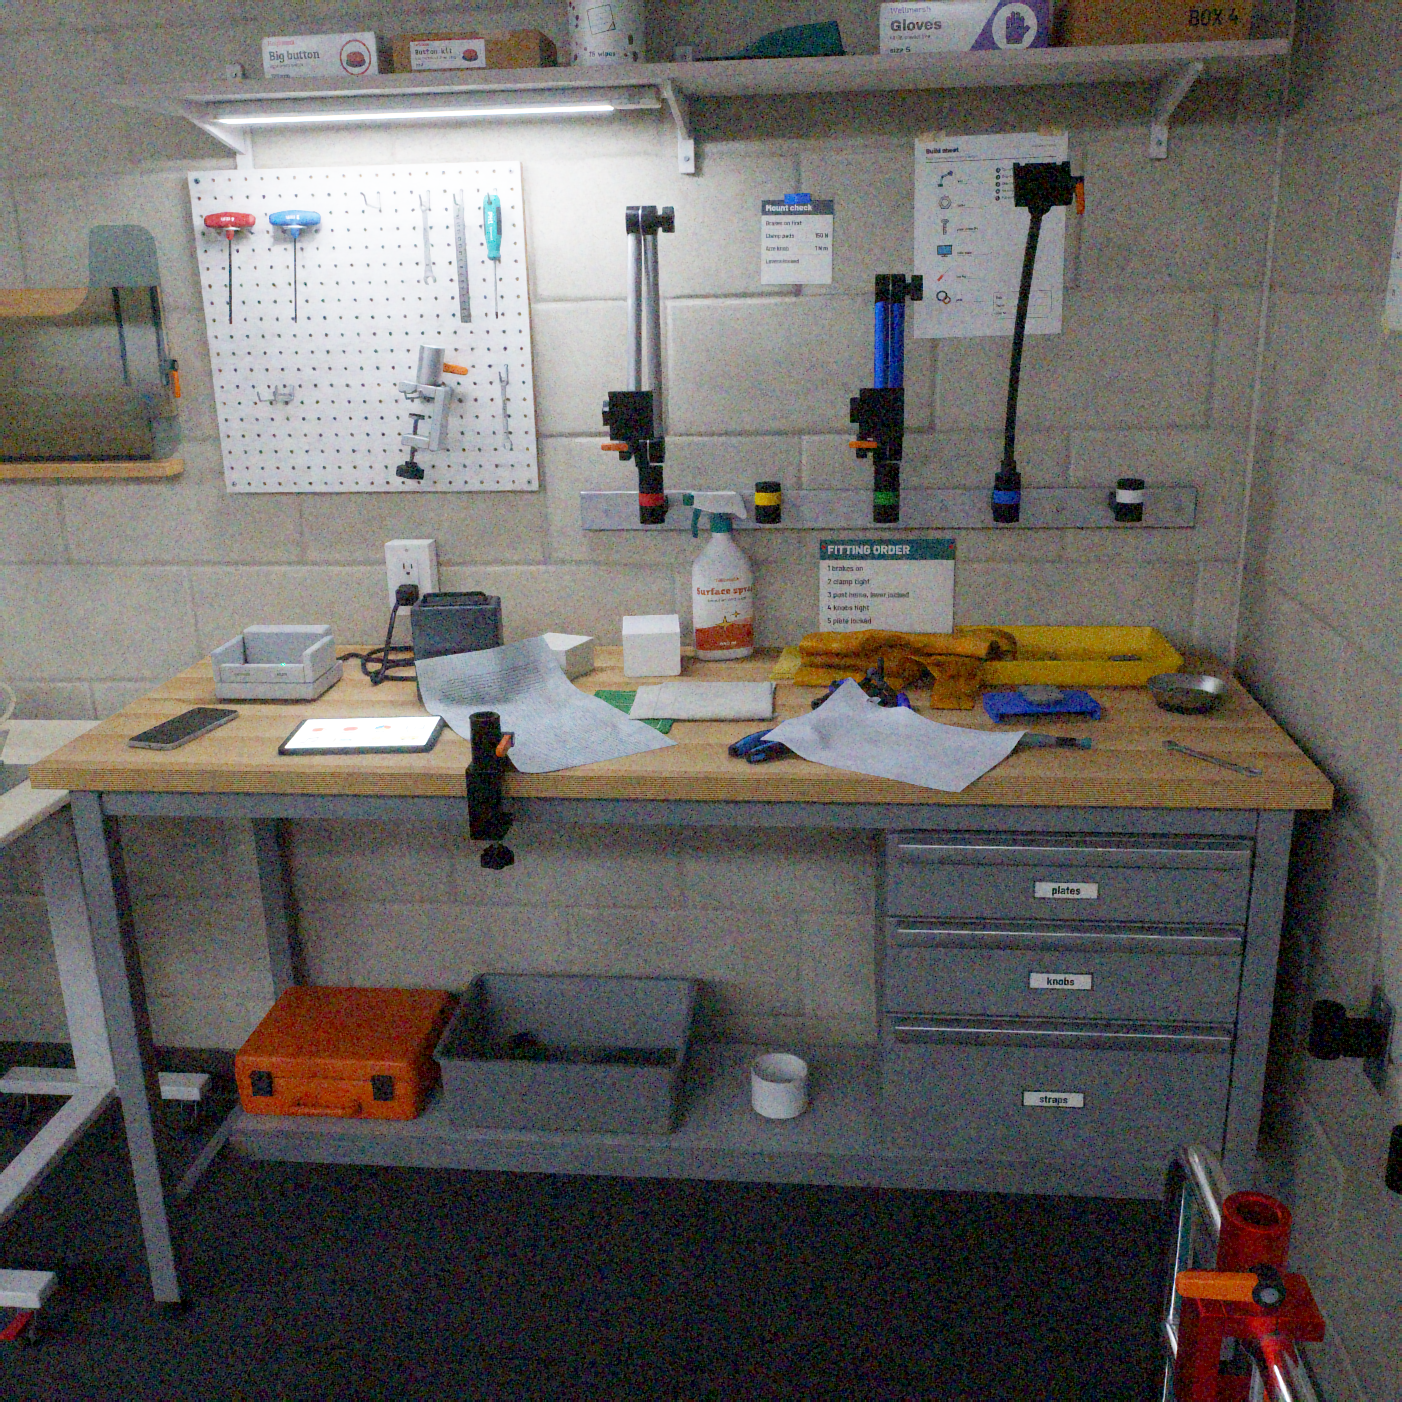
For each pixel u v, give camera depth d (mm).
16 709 2422
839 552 2191
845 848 2343
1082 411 2093
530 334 2128
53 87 2103
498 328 2119
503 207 2066
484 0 2006
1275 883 1685
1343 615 1699
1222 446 2088
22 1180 2239
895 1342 1984
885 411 1946
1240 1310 812
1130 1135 1810
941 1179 2111
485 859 1747
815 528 2169
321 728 1873
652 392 1948
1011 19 1769
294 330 2152
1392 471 1551
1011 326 2066
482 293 2106
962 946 1726
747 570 2148
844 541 2185
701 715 1887
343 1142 2202
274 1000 2551
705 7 1980
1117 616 2180
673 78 1798
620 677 2101
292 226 2071
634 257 1968
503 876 2423
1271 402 1994
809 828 2339
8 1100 2622
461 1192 2329
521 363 2132
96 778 1771
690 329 2115
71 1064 2630
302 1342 2011
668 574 2233
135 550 2312
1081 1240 2180
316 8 2032
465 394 2155
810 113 2007
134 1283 2137
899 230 2042
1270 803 1625
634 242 1967
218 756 1799
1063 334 2062
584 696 2006
